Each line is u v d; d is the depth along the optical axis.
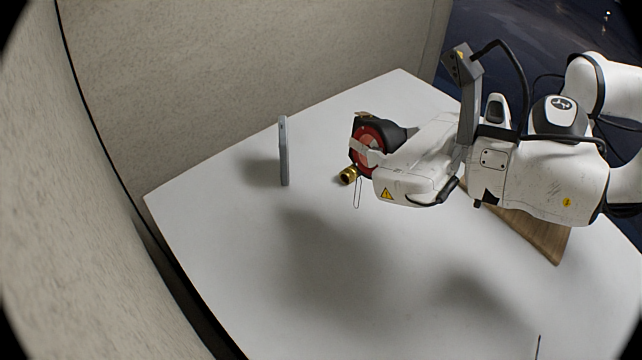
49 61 0.267
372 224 0.600
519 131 0.280
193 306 0.905
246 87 1.055
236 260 0.530
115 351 0.112
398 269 0.537
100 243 0.223
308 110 0.830
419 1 1.430
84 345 0.084
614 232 0.595
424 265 0.543
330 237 0.576
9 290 0.051
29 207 0.098
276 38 1.008
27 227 0.087
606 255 0.545
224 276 0.507
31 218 0.096
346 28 1.212
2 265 0.053
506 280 0.519
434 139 0.395
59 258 0.111
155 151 0.925
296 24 1.026
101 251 0.211
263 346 0.431
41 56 0.218
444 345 0.439
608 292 0.472
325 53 1.225
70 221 0.162
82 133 0.422
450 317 0.473
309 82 1.269
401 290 0.509
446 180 0.339
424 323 0.467
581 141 0.244
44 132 0.172
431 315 0.477
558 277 0.516
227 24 0.840
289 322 0.463
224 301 0.476
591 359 0.369
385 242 0.574
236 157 0.699
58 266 0.105
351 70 1.414
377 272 0.532
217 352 0.578
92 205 0.268
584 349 0.390
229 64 0.943
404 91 0.933
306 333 0.452
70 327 0.082
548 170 0.262
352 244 0.568
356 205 0.628
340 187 0.657
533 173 0.276
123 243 0.350
